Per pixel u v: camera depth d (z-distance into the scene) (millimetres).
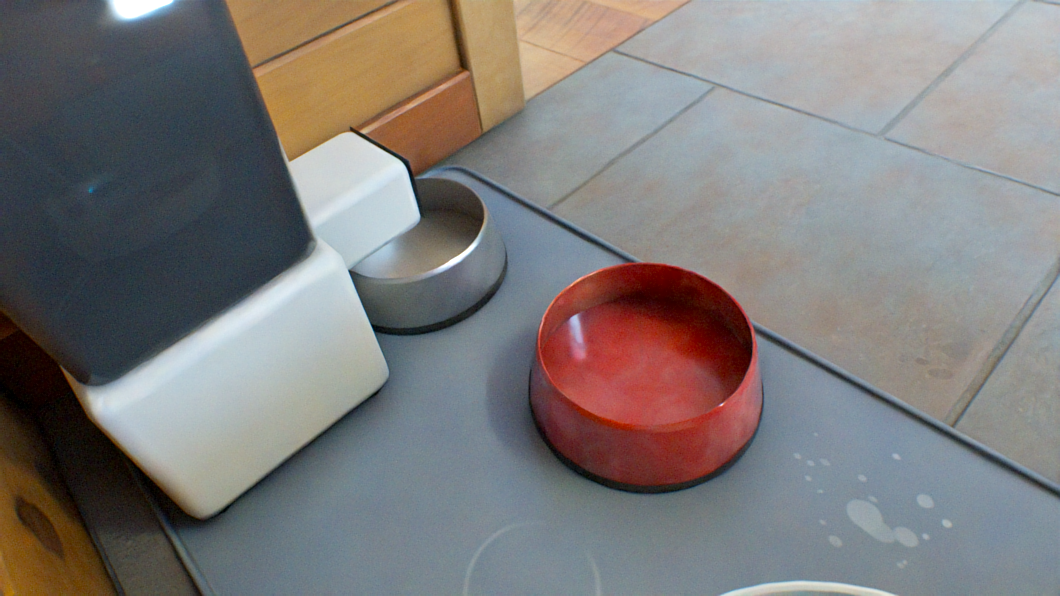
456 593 432
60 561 413
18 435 515
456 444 511
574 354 541
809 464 462
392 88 714
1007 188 633
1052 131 682
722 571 420
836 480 451
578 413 446
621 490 467
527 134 808
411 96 730
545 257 645
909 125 721
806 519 435
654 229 658
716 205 671
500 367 557
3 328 545
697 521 444
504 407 529
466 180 752
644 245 644
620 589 420
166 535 493
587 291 551
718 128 764
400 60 704
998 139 685
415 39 705
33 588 352
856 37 867
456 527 463
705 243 634
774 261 606
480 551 449
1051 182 630
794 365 520
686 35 932
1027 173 643
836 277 583
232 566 465
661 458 441
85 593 414
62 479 547
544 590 426
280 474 513
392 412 540
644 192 700
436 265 641
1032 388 484
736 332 525
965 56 806
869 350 525
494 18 746
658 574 423
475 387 546
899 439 466
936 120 721
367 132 696
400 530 467
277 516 488
